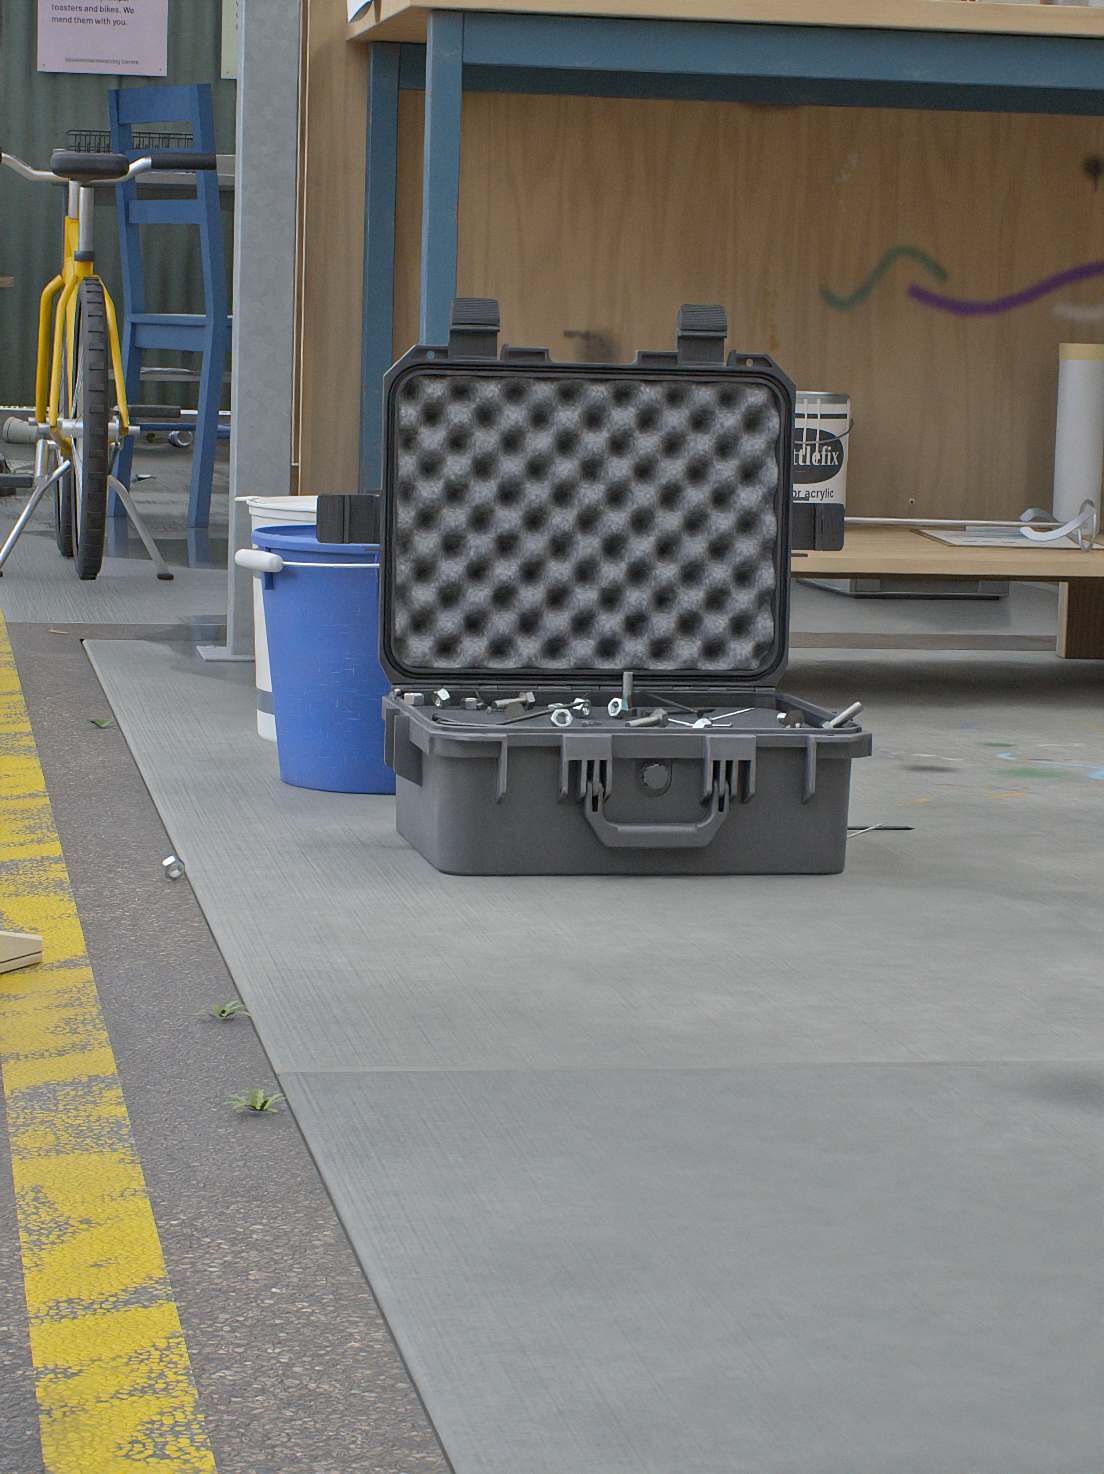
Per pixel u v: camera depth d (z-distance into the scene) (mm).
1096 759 4204
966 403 5276
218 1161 2146
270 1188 2085
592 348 5170
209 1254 1939
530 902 3096
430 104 4421
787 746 3249
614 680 3542
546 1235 1998
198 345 7835
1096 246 5280
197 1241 1964
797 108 5178
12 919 2937
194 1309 1834
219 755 4011
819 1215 2056
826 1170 2164
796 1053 2504
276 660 3765
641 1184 2120
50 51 11754
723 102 5159
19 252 11827
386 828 3500
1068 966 2867
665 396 3536
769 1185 2123
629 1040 2527
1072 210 5267
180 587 6239
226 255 11943
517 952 2858
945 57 4529
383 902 3075
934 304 5248
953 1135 2269
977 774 4037
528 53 4439
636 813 3244
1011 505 5307
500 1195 2084
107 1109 2270
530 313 5149
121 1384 1703
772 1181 2133
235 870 3221
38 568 6564
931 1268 1950
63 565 6651
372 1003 2636
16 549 7016
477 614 3509
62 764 3898
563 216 5140
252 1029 2531
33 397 11903
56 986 2663
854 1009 2666
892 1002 2697
